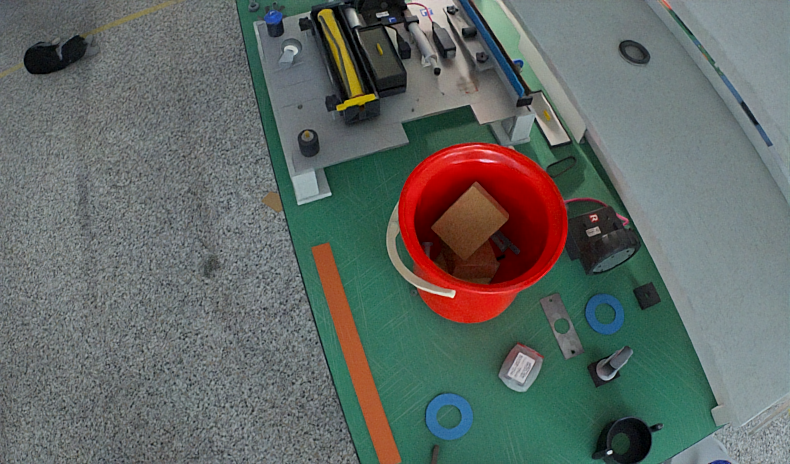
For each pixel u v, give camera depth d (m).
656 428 0.911
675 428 0.976
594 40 0.829
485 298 0.912
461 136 1.273
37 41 2.567
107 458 1.623
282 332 1.860
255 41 1.412
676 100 0.779
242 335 1.850
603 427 0.982
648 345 1.056
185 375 1.778
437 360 1.042
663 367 1.034
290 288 1.932
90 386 1.736
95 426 1.671
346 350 1.044
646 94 0.780
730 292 0.636
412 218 0.895
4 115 2.314
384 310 1.085
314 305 1.086
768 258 0.659
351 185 1.209
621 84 0.787
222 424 1.709
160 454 1.648
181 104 2.304
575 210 1.192
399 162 1.237
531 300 1.098
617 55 0.816
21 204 2.069
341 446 1.694
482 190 0.966
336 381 1.020
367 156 1.243
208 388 1.762
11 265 1.935
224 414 1.725
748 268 0.652
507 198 1.012
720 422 0.955
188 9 2.608
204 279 1.938
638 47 0.823
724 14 0.475
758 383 0.580
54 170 2.149
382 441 0.969
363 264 1.127
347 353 1.042
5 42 2.594
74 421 1.671
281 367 1.806
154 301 1.894
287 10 1.470
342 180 1.214
